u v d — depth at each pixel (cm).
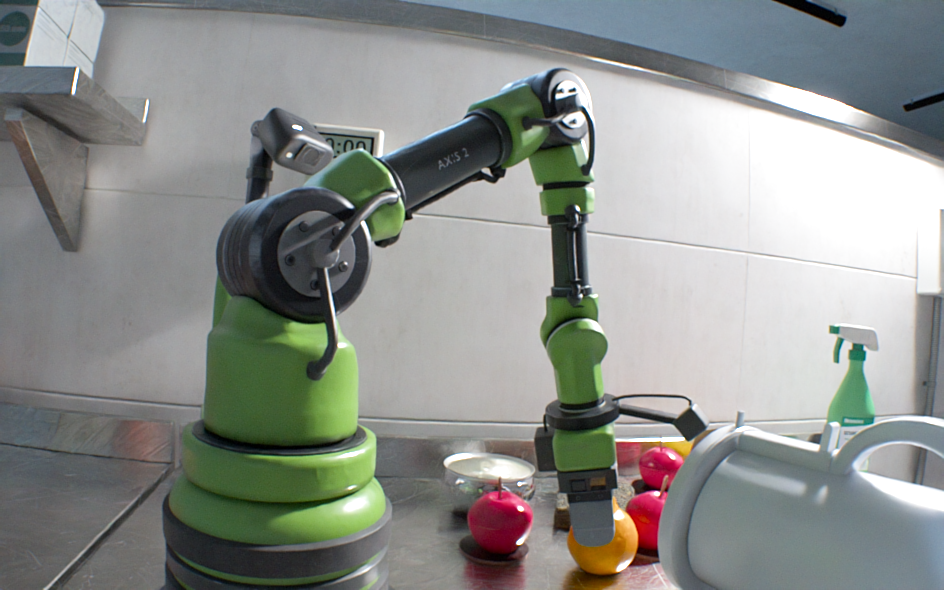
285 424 28.5
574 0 296.0
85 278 75.1
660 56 93.2
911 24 250.4
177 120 77.8
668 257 94.1
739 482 41.0
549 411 50.8
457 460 71.7
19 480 55.7
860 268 104.1
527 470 70.3
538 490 77.0
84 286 75.1
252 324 29.2
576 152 45.9
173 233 77.9
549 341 49.0
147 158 77.0
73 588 37.0
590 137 45.0
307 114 81.9
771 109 99.2
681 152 94.7
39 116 59.6
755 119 98.3
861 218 104.2
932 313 109.6
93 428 69.7
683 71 94.1
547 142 45.5
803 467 38.9
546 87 42.7
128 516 55.3
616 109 92.1
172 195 77.9
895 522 29.3
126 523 51.0
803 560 32.9
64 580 39.2
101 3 74.1
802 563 32.9
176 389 78.0
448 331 86.4
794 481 37.7
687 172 94.9
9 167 72.2
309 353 29.1
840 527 32.0
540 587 48.2
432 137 38.3
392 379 84.6
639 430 93.1
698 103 95.6
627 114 92.6
